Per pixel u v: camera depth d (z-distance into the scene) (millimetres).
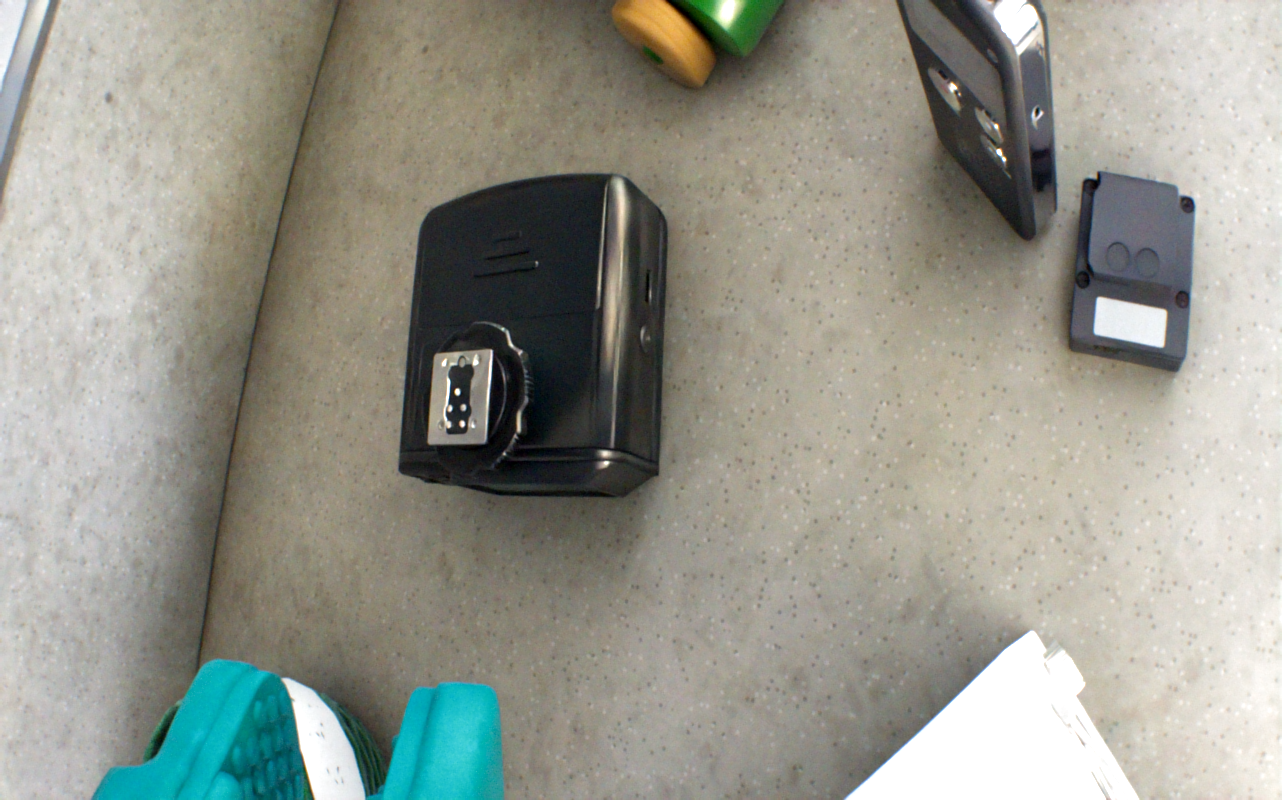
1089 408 213
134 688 306
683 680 249
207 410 328
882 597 230
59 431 268
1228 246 201
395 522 300
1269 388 192
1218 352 199
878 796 87
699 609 251
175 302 308
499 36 313
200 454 327
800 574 240
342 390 319
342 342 323
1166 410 204
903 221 241
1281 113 197
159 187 293
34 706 264
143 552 306
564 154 292
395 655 293
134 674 305
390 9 341
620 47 290
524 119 302
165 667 319
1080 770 77
